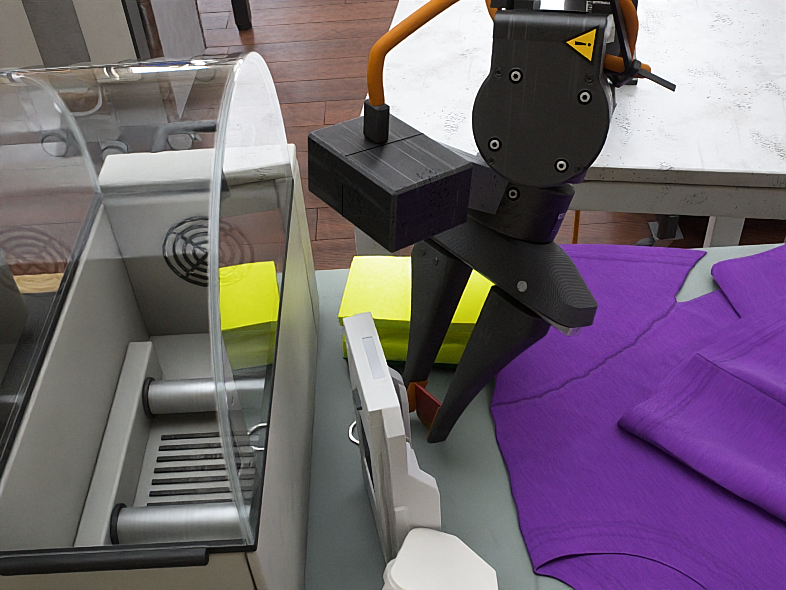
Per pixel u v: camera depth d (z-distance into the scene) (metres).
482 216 0.473
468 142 0.787
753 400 0.540
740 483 0.499
